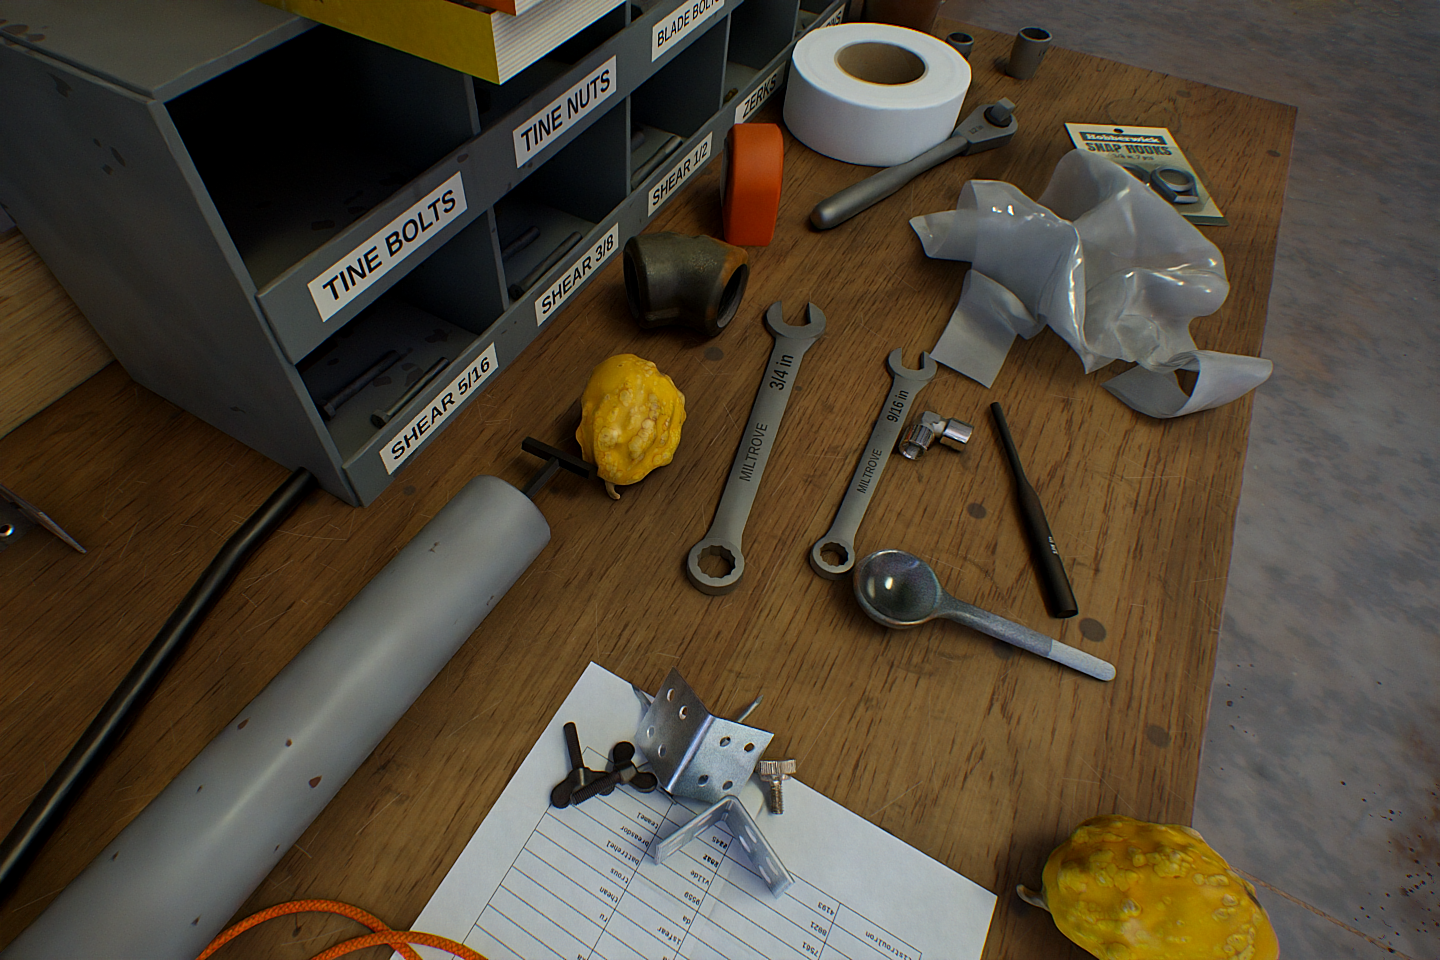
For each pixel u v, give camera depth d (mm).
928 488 463
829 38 698
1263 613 1423
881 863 338
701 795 340
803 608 413
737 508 441
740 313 553
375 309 541
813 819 348
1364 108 2570
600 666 390
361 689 330
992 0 3015
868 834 345
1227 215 640
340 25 277
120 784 350
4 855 308
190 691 377
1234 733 1286
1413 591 1459
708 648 397
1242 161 691
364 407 486
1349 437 1690
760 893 329
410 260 388
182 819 291
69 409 483
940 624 409
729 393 506
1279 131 724
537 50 267
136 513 438
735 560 417
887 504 455
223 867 291
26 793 347
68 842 335
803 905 327
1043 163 681
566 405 496
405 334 526
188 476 454
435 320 535
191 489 449
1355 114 2545
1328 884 1151
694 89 648
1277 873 1159
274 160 438
